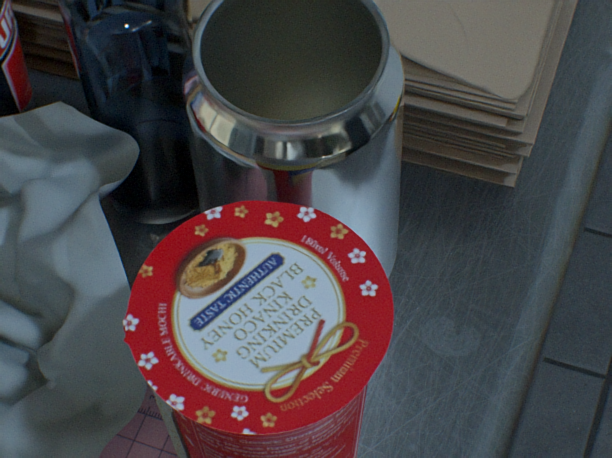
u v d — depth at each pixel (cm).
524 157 57.9
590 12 61.3
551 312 55.4
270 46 50.8
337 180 46.0
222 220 43.5
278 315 41.9
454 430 52.3
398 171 49.5
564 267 56.2
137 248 56.3
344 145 45.0
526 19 55.1
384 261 52.6
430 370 53.5
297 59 51.5
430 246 56.0
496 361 53.6
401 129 47.9
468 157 56.6
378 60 49.5
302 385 40.9
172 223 56.8
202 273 42.7
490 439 52.3
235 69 50.9
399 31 53.6
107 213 57.1
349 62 50.9
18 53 52.5
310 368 41.1
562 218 56.6
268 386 40.9
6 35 51.0
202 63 49.0
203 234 43.3
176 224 56.8
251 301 42.2
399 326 54.4
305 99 53.4
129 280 55.7
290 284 42.4
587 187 57.8
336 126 44.7
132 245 56.4
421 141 57.0
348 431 44.5
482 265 55.6
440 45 54.0
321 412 40.5
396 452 52.0
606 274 159.5
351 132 45.0
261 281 42.5
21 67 53.1
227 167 46.1
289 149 44.8
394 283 55.3
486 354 53.8
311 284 42.4
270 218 43.5
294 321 41.8
